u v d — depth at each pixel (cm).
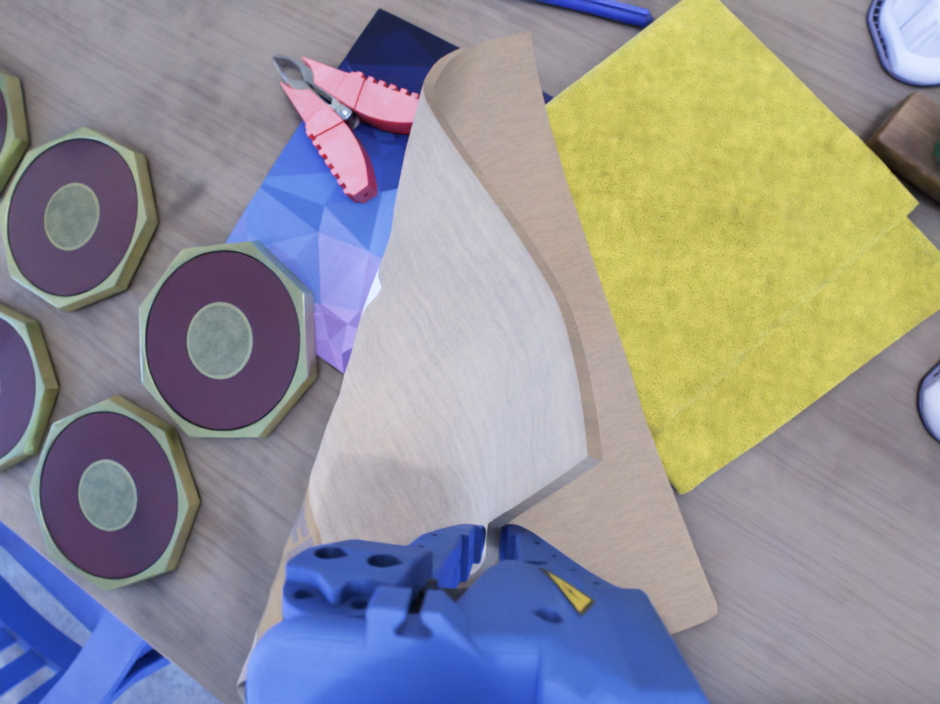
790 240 21.9
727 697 22.1
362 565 8.7
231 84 27.1
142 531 25.8
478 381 17.4
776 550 22.2
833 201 21.8
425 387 19.2
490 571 8.7
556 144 23.2
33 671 72.2
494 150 22.7
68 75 28.7
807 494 22.1
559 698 6.2
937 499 21.3
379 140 25.4
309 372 24.7
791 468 22.2
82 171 27.2
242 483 25.9
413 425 19.6
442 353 18.5
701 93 22.8
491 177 23.0
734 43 22.7
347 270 25.4
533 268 14.6
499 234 15.5
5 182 28.8
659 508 22.1
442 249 17.6
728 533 22.5
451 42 25.4
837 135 21.8
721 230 22.2
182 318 25.8
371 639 6.6
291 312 24.8
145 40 28.0
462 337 17.7
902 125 20.7
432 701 6.6
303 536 20.4
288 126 26.4
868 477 21.7
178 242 27.0
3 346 27.6
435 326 18.5
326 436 21.4
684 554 22.1
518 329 15.5
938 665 21.0
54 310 28.1
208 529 26.1
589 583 10.9
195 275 25.7
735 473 22.6
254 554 25.7
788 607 22.0
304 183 25.9
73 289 27.0
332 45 26.3
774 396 22.2
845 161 21.7
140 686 123.5
